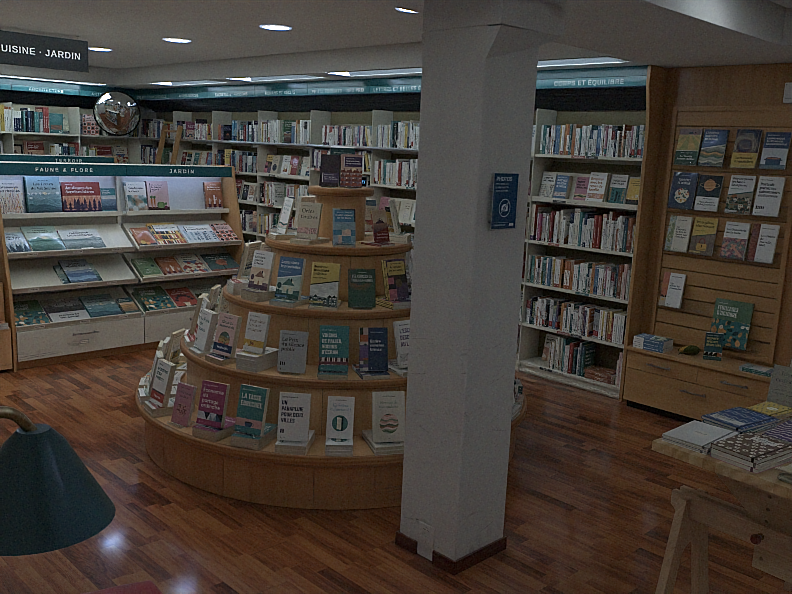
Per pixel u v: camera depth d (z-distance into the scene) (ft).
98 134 32.906
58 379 18.190
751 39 12.940
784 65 15.651
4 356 18.394
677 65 16.867
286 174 26.776
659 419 17.233
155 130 32.982
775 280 16.113
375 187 23.959
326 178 14.481
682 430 8.184
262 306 13.400
